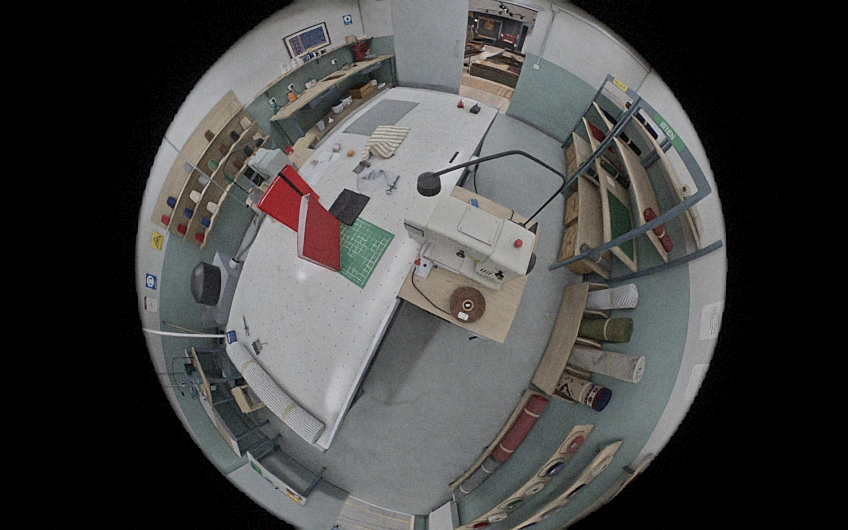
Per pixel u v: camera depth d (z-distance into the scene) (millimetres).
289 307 748
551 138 2160
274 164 718
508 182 1859
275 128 1377
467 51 3091
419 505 812
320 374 671
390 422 1257
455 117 1077
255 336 694
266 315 730
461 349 1447
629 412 320
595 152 1106
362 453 1119
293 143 1803
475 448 1162
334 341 716
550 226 1731
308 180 938
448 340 1467
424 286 781
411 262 806
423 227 557
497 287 730
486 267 619
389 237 831
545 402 1073
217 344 1283
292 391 631
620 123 606
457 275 779
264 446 644
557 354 1216
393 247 823
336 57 1236
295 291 769
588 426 533
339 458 1060
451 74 1843
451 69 1742
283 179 594
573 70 822
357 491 858
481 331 734
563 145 2054
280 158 736
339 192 904
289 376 653
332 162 968
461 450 1160
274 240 839
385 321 715
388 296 770
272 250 824
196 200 643
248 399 1129
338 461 1041
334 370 681
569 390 879
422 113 1091
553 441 749
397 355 1433
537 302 1537
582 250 1186
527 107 1914
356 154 978
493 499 561
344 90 1965
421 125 1045
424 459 1126
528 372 1373
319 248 625
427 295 772
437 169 934
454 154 958
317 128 1914
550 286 1573
